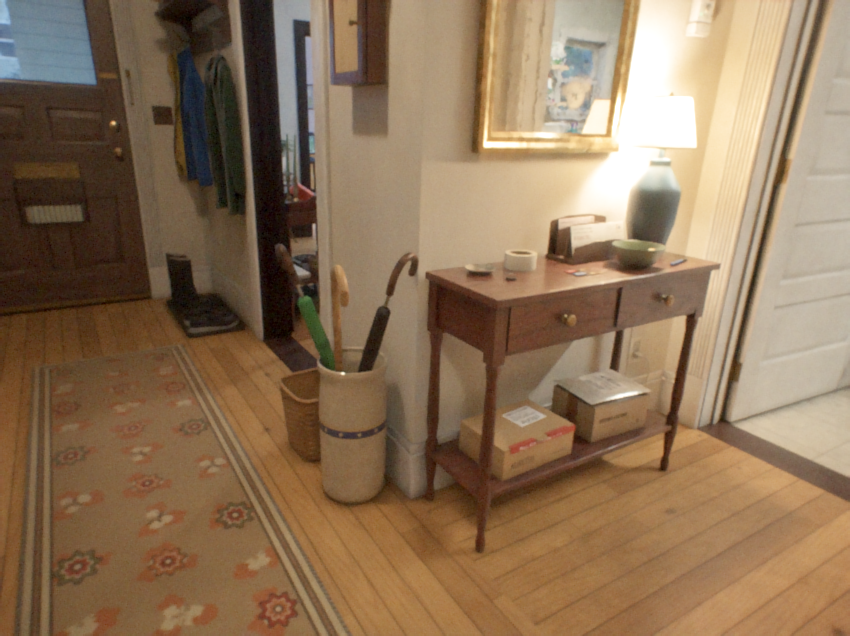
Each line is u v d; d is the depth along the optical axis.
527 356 2.014
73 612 1.431
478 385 1.927
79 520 1.749
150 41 3.516
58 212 3.447
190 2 3.012
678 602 1.518
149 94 3.590
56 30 4.648
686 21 1.944
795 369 2.562
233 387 2.651
